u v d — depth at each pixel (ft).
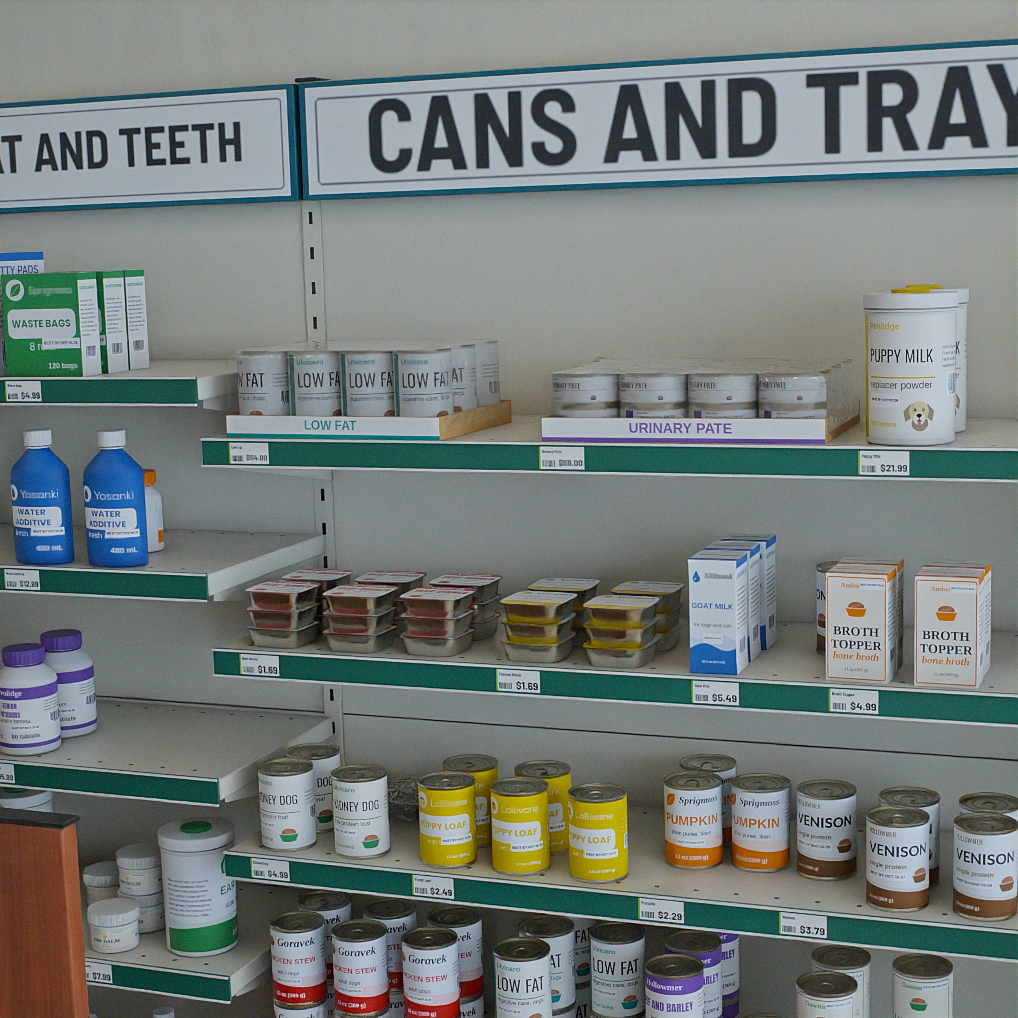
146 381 8.016
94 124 9.104
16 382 8.254
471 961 8.320
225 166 8.882
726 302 8.228
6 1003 4.276
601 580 8.630
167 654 9.535
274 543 8.854
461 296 8.671
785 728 8.418
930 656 7.046
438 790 7.882
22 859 4.197
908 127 7.728
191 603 9.438
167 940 8.659
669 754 8.636
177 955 8.605
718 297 8.237
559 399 7.461
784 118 7.905
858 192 7.952
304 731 8.971
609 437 7.379
